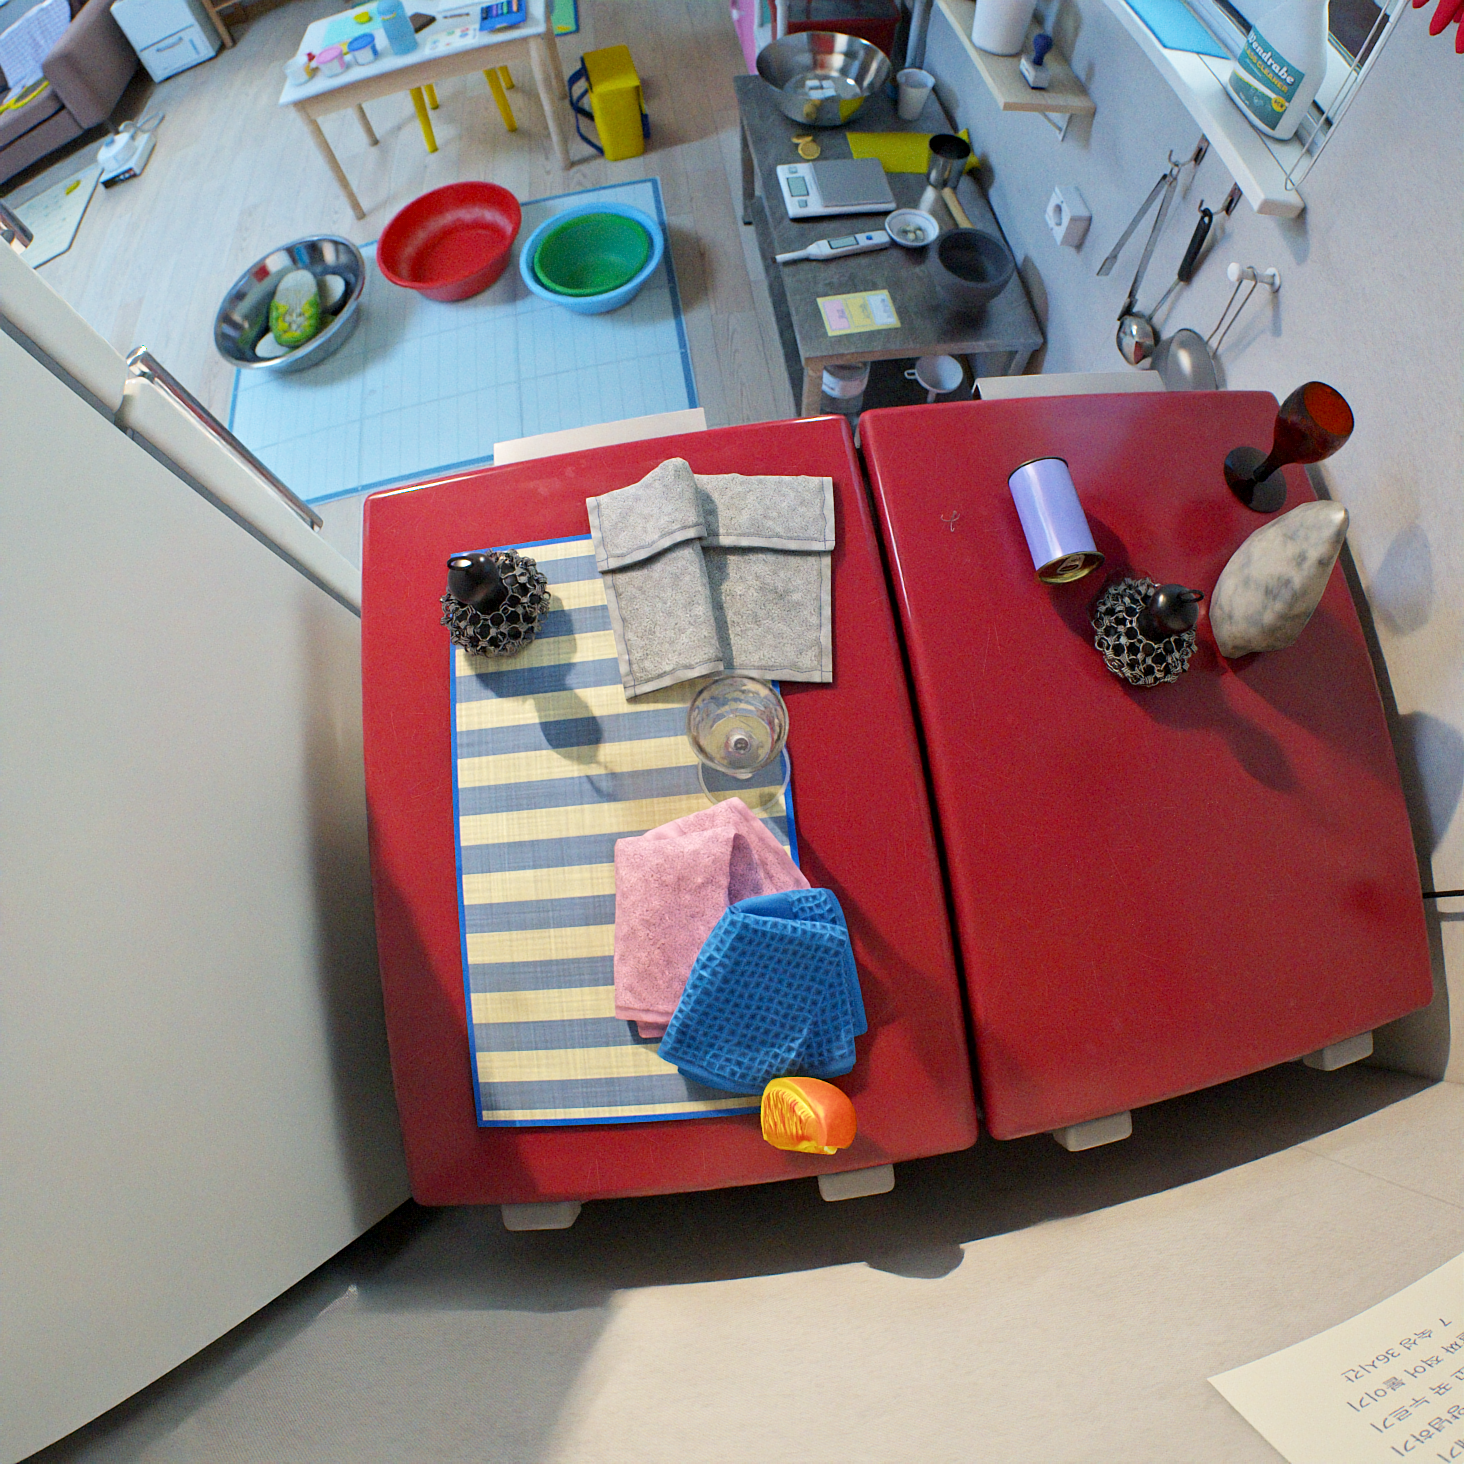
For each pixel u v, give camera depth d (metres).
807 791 0.619
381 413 1.838
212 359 1.925
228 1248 0.437
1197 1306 0.396
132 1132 0.385
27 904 0.346
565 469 0.687
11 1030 0.313
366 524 0.686
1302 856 0.590
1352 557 0.688
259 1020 0.556
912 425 0.685
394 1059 0.586
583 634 0.649
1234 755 0.611
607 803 0.619
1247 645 0.593
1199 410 0.683
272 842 0.626
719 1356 0.465
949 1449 0.322
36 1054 0.326
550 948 0.596
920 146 1.412
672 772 0.622
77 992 0.372
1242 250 0.732
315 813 0.709
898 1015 0.580
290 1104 0.568
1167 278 0.898
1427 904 0.624
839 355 1.301
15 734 0.355
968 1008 0.598
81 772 0.409
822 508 0.661
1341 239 0.574
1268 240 0.682
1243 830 0.598
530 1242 0.712
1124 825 0.603
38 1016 0.336
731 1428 0.375
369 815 0.629
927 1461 0.315
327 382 1.871
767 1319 0.513
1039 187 1.171
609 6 2.222
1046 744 0.620
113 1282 0.322
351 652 0.832
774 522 0.657
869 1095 0.568
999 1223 0.614
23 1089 0.309
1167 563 0.649
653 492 0.650
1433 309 0.490
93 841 0.412
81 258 2.105
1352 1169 0.499
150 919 0.454
